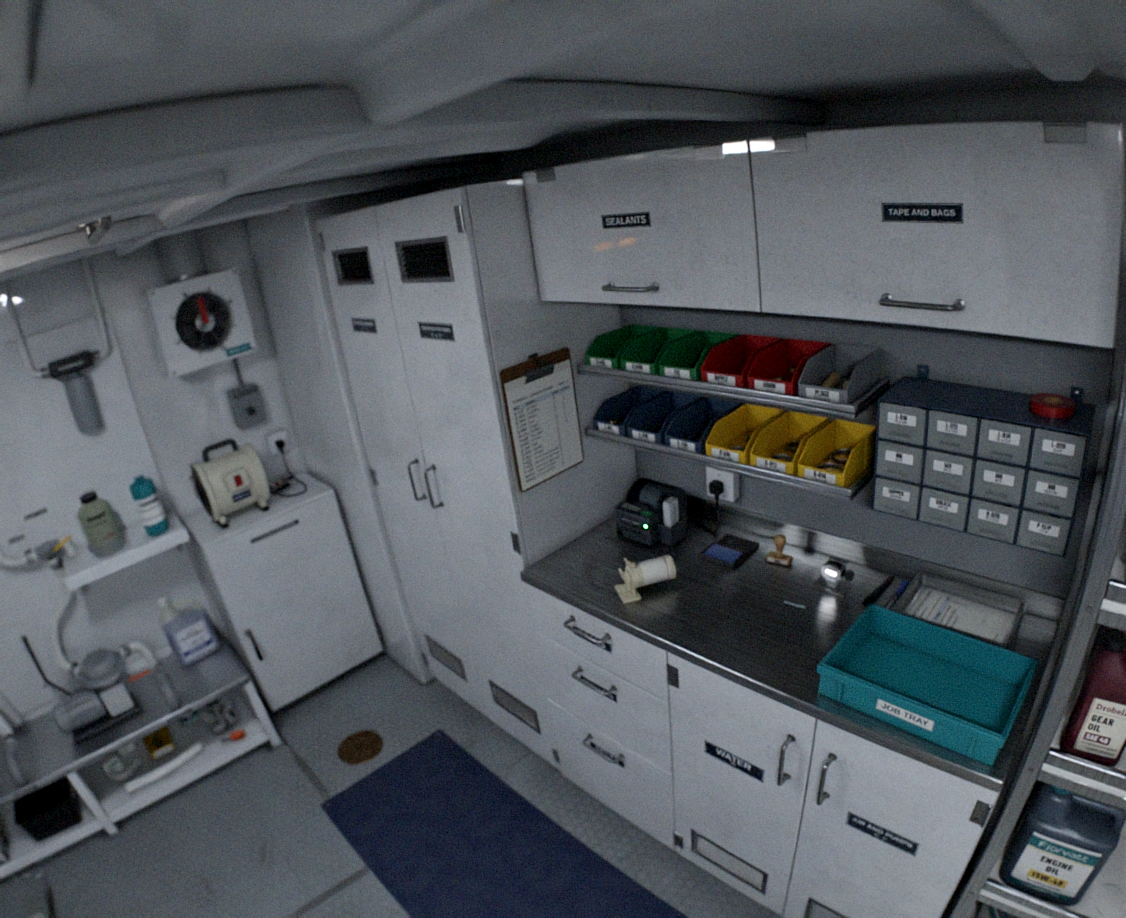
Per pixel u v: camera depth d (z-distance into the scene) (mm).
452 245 1452
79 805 1900
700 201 1150
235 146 513
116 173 697
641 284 1325
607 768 1740
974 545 1230
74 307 1986
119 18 260
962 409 1038
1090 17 384
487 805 1979
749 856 1393
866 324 1271
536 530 1704
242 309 2246
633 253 1311
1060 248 730
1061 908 814
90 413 1996
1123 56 519
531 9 376
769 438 1427
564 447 1700
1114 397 940
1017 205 755
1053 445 914
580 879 1671
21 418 1900
